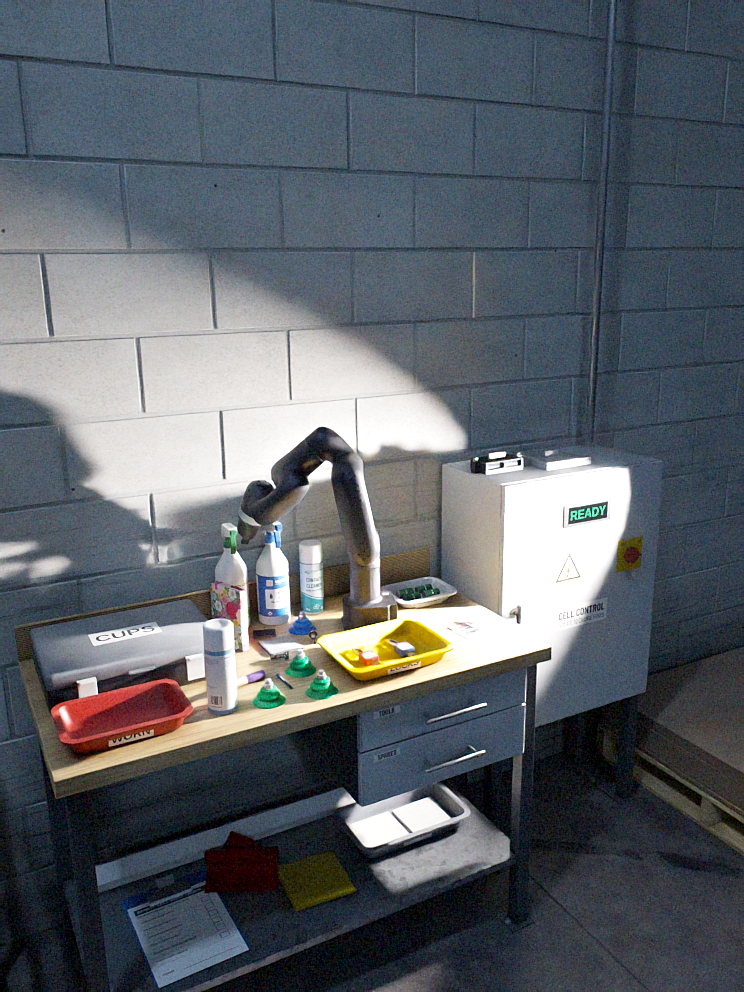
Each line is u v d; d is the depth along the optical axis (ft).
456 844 7.696
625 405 9.636
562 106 8.339
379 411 8.143
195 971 6.323
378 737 6.404
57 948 7.521
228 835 7.687
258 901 7.035
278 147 7.109
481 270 8.327
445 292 8.186
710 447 10.477
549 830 8.999
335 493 6.695
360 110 7.373
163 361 7.061
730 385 10.394
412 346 8.152
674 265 9.513
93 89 6.352
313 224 7.406
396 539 8.568
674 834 8.903
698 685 10.232
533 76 8.128
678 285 9.611
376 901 7.014
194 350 7.163
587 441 9.110
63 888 7.279
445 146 7.837
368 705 6.209
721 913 7.804
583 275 8.932
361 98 7.353
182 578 7.572
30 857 7.507
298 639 7.163
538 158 8.344
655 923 7.697
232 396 7.413
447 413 8.519
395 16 7.330
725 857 8.544
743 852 8.553
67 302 6.604
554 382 9.076
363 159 7.488
